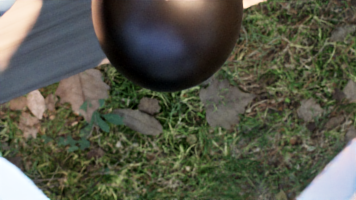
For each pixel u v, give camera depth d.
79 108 1.337
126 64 0.228
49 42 0.340
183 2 0.219
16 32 0.338
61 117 1.350
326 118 1.348
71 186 1.424
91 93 1.323
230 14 0.227
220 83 1.312
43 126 1.359
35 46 0.341
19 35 0.339
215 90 1.319
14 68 0.347
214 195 1.433
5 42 0.340
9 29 0.337
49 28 0.337
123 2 0.221
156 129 1.359
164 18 0.219
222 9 0.224
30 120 1.350
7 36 0.339
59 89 1.317
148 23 0.220
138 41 0.222
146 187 1.425
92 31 0.338
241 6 0.233
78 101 1.331
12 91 0.353
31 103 1.332
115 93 1.325
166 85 0.231
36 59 0.345
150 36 0.221
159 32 0.220
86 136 1.369
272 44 1.276
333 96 1.326
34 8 0.332
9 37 0.339
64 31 0.338
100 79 1.307
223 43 0.228
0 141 1.373
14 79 0.350
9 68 0.347
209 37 0.224
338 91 1.322
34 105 1.334
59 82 1.313
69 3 0.331
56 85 1.315
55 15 0.334
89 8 0.332
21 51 0.343
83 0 0.330
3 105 1.334
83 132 1.364
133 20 0.221
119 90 1.321
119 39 0.225
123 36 0.224
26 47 0.342
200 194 1.430
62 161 1.395
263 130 1.362
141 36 0.221
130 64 0.227
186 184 1.420
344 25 1.257
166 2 0.218
